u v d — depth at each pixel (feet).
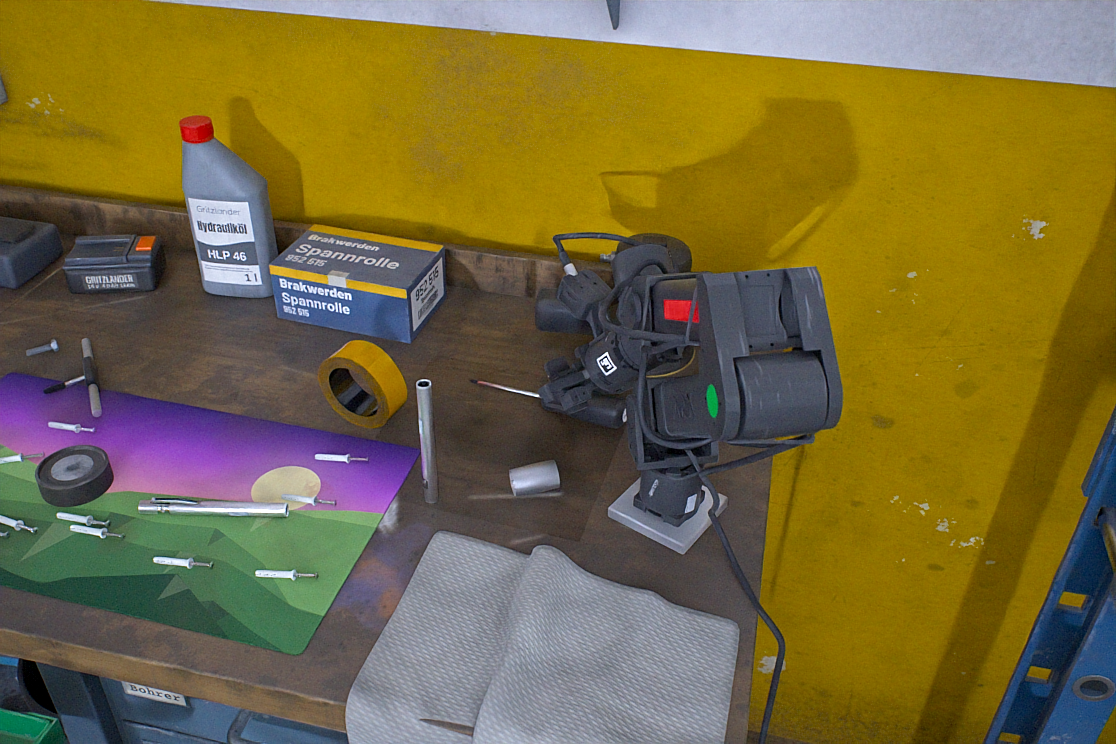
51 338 4.166
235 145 4.599
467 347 4.165
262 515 3.289
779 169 4.059
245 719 3.048
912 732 5.715
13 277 4.428
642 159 4.173
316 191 4.635
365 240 4.361
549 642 2.882
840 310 4.346
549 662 2.841
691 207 4.241
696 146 4.087
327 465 3.525
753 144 4.027
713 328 2.277
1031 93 3.676
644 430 3.015
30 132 4.829
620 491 3.453
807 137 3.960
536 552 3.107
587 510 3.372
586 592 3.066
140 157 4.760
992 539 4.834
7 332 4.197
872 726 5.766
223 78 4.422
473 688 2.773
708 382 2.348
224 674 2.802
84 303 4.396
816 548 5.124
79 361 4.033
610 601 3.040
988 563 4.920
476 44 4.066
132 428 3.675
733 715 2.721
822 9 3.684
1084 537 3.330
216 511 3.281
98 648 2.869
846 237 4.154
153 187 4.839
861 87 3.806
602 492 3.447
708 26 3.813
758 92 3.907
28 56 4.594
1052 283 4.057
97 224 4.844
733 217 4.222
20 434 3.636
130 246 4.462
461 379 3.978
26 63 4.617
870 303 4.294
